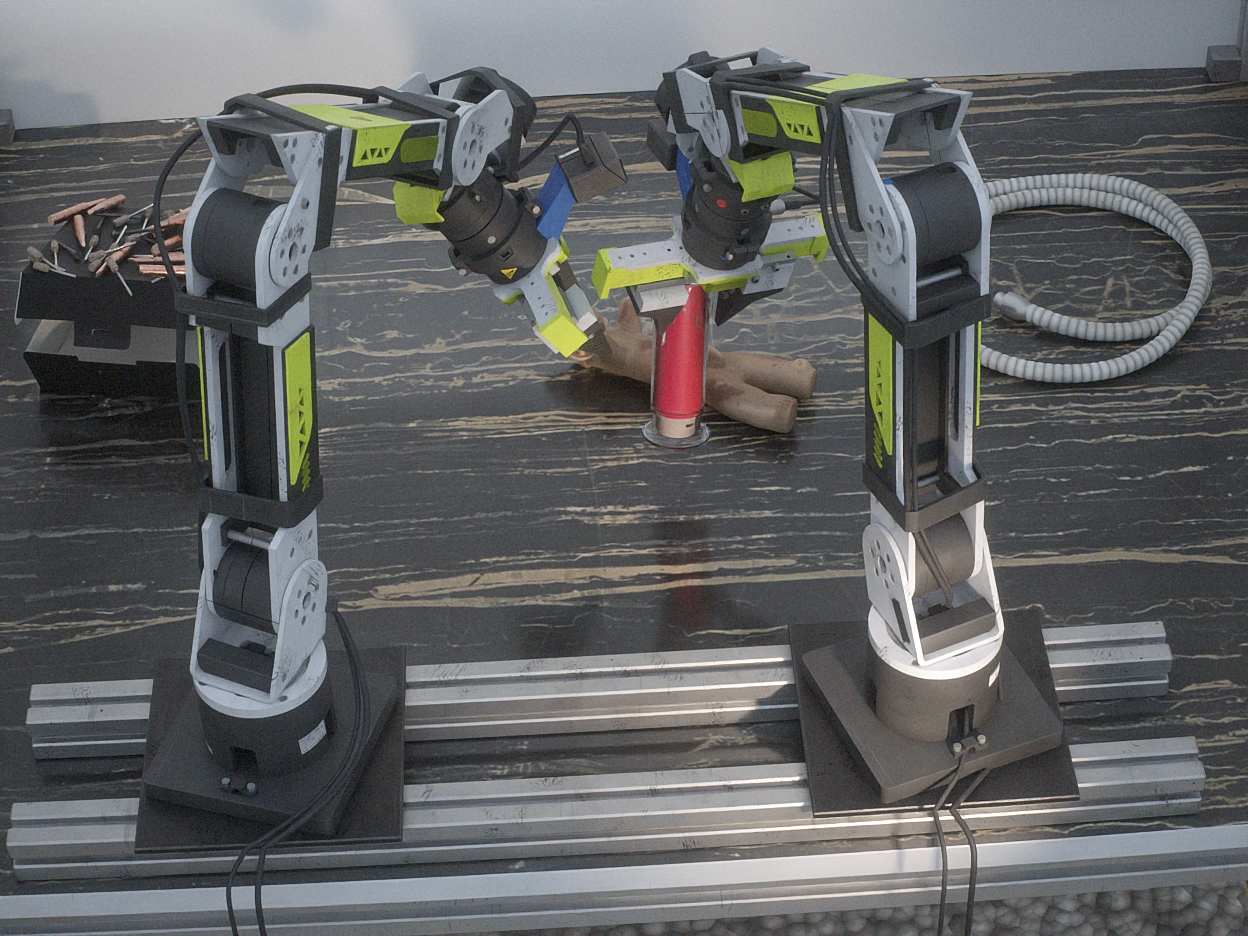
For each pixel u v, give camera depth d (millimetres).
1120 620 1945
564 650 1940
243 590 1711
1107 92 2506
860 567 2000
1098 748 1791
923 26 2495
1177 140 2439
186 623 1974
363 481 2095
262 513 1680
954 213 1566
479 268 1885
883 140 1555
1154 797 1786
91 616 1983
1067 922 2735
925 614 1754
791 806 1763
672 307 1936
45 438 2149
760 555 2014
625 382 2182
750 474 2087
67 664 1943
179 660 1877
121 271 2138
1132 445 2100
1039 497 2055
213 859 1771
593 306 2264
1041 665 1847
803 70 1780
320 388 2189
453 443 2128
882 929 2738
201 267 1589
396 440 2133
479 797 1777
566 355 1869
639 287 1912
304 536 1711
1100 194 2346
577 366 2201
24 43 2453
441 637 1955
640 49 2497
